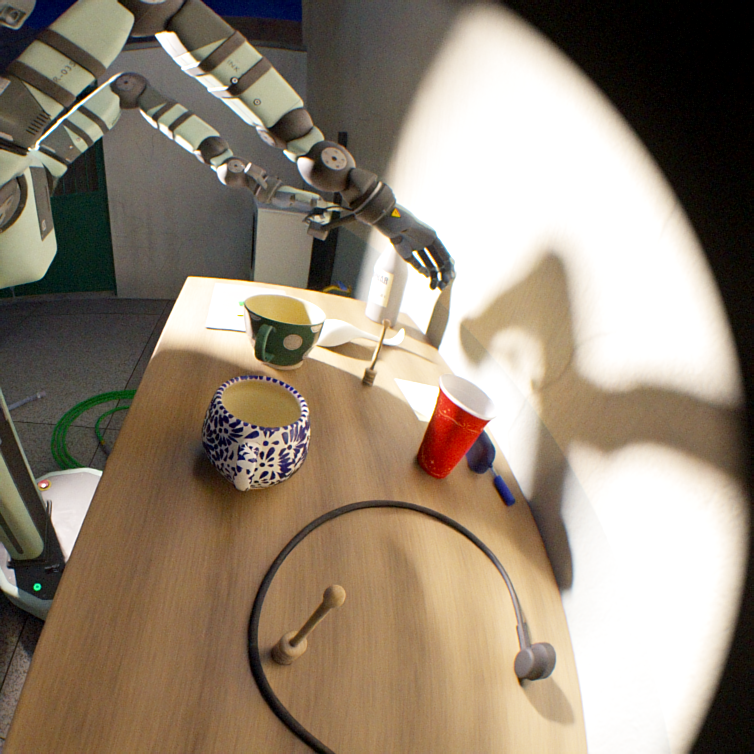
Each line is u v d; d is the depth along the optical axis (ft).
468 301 1.449
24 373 7.103
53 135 1.521
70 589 0.975
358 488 1.150
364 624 0.843
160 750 0.688
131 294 9.434
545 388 0.911
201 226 7.548
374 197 0.885
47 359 7.409
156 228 7.809
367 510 1.088
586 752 0.350
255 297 1.626
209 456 1.118
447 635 0.771
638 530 0.415
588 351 0.619
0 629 3.677
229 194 6.730
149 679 0.806
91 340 7.843
